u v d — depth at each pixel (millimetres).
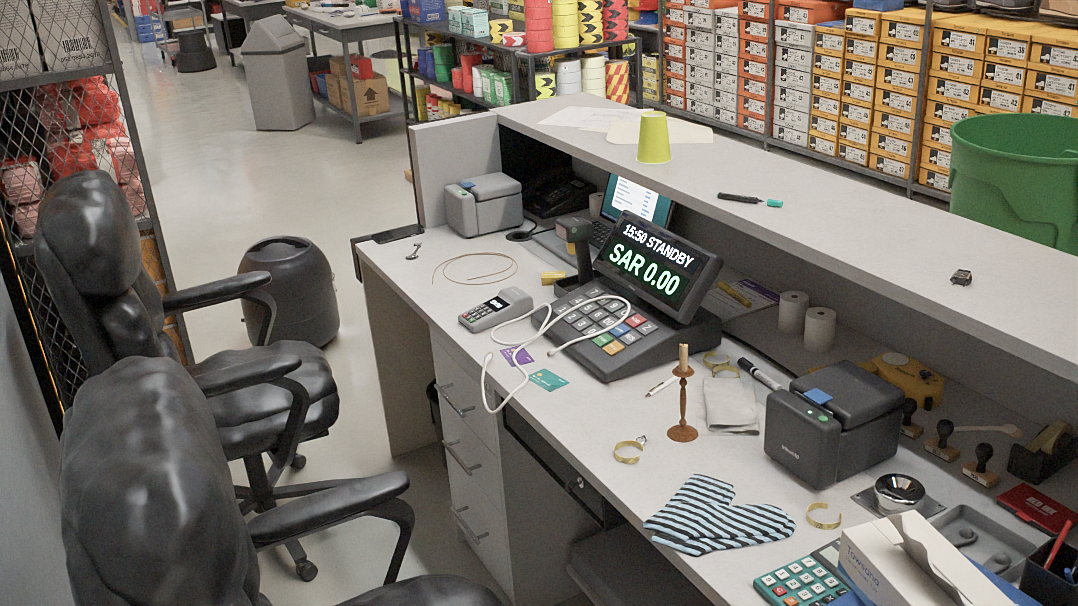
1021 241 1657
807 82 5391
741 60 5853
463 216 2642
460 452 2379
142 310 2157
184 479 1077
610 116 2635
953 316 1434
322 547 2637
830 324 1928
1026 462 1504
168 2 12014
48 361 2690
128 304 2133
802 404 1538
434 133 2680
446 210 2755
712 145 2318
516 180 2708
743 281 2289
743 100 5951
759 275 2291
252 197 5650
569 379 1921
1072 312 1397
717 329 1977
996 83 4271
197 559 1054
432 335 2330
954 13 4662
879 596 1170
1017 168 3060
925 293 1488
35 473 2011
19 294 2471
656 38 7337
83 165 2735
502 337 2110
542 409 1822
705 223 2437
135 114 8067
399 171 5944
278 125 7097
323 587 2486
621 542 2268
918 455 1605
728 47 5941
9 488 1636
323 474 2964
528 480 2177
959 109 4507
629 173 2183
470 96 4648
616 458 1652
